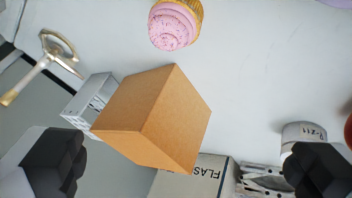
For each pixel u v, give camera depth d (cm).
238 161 53.8
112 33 32.1
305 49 22.4
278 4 19.8
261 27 22.3
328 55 21.9
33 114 49.0
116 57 36.9
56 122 52.2
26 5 34.5
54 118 52.0
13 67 47.7
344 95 25.2
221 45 26.3
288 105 30.3
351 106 26.1
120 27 30.4
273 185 57.3
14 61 48.0
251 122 37.4
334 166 5.7
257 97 31.5
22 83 35.0
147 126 26.3
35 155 5.1
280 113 32.4
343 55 21.3
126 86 36.9
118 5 27.2
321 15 19.1
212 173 51.9
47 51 38.5
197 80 33.6
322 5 18.4
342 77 23.3
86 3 29.1
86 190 54.4
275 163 46.9
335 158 6.0
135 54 34.2
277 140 38.9
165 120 28.9
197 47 28.0
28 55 50.1
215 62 29.0
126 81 38.5
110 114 33.1
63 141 5.6
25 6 34.8
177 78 31.9
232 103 35.0
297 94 28.0
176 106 31.1
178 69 32.3
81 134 6.3
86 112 57.9
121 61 37.3
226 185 48.9
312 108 29.0
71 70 41.4
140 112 28.0
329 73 23.6
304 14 19.6
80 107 37.1
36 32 40.1
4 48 46.8
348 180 5.4
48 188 5.2
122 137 29.7
